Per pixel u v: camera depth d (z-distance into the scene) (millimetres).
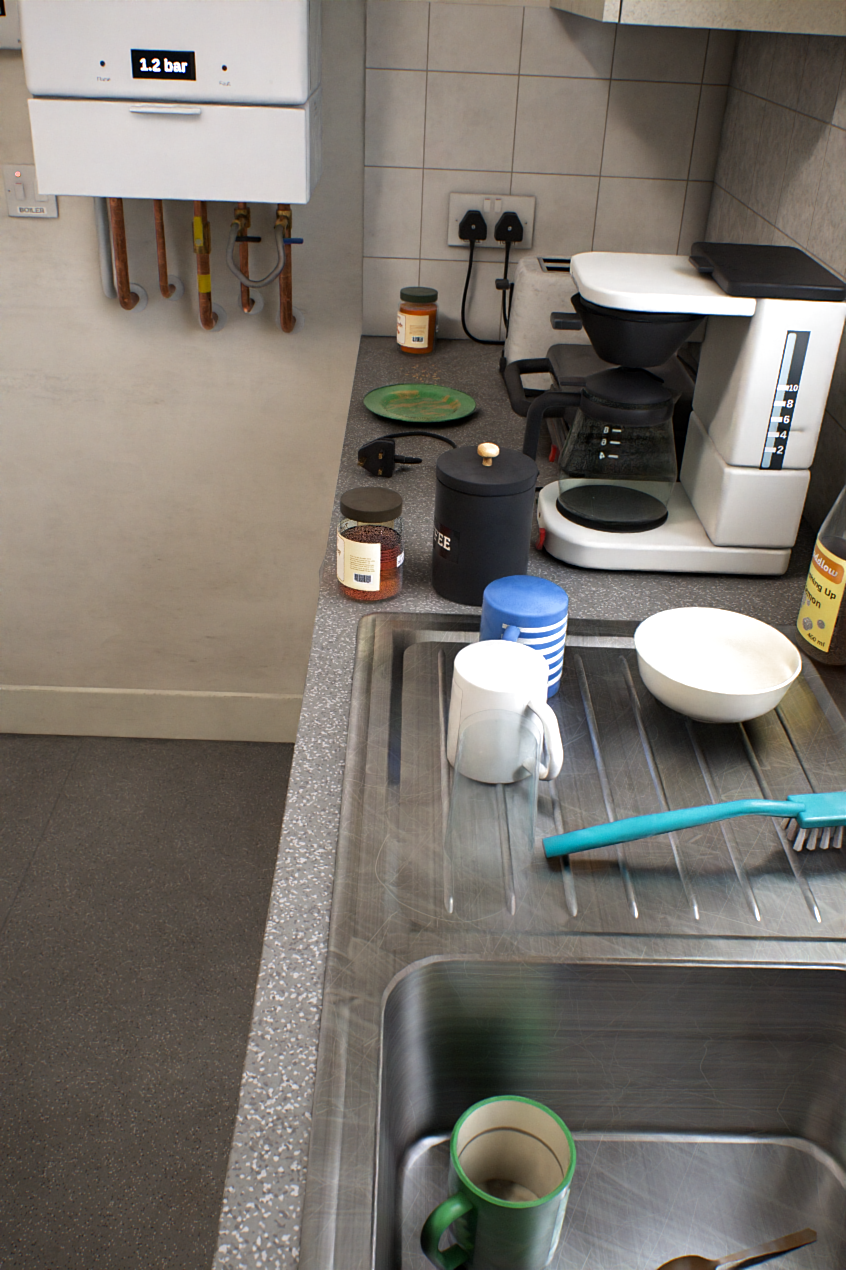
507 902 820
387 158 1882
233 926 2012
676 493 1373
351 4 1770
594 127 1858
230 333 2040
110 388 2092
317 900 810
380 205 1921
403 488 1451
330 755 959
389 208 1924
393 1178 791
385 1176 697
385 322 2025
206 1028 1817
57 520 2231
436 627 1146
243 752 2453
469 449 1195
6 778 2343
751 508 1221
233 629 2360
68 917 2013
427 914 808
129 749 2446
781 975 776
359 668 1071
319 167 1828
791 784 956
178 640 2374
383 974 750
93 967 1916
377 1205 615
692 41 1791
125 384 2089
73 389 2093
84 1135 1641
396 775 942
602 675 1092
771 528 1233
